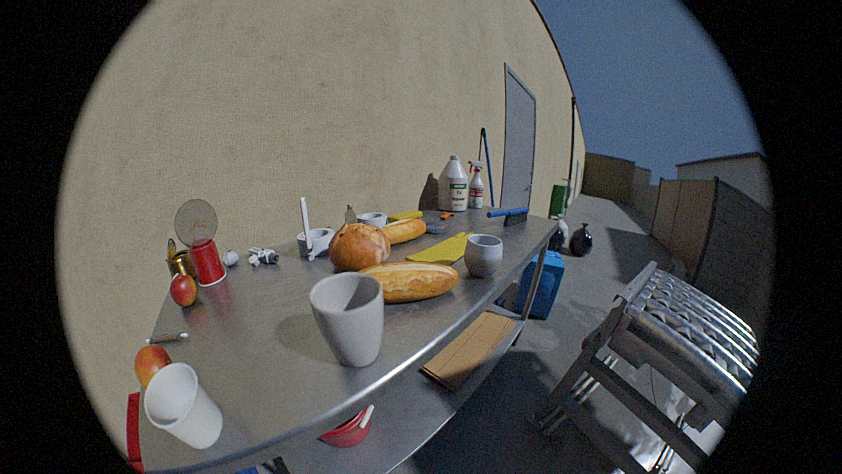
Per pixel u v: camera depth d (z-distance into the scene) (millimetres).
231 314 289
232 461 83
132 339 225
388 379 224
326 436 421
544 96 2352
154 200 292
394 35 666
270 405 160
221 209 473
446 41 870
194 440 68
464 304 359
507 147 1673
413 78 823
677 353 236
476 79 1148
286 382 195
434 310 345
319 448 498
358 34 566
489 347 973
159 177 289
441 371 851
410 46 742
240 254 550
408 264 367
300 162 623
